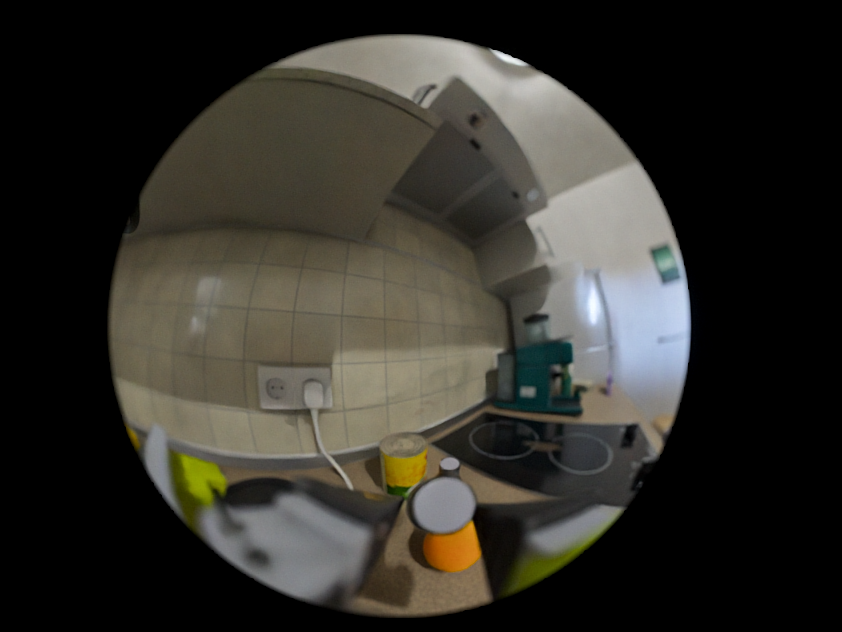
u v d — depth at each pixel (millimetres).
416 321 398
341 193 207
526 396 362
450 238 583
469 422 387
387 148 130
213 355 147
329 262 302
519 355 408
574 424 177
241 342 186
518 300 716
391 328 356
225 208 129
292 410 215
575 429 159
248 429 157
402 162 156
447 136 187
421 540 65
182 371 94
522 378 387
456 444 285
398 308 376
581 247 592
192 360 114
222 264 168
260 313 214
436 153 244
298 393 221
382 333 342
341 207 241
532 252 430
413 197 414
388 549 53
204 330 140
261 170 104
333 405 259
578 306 410
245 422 158
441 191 380
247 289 201
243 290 196
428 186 365
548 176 500
